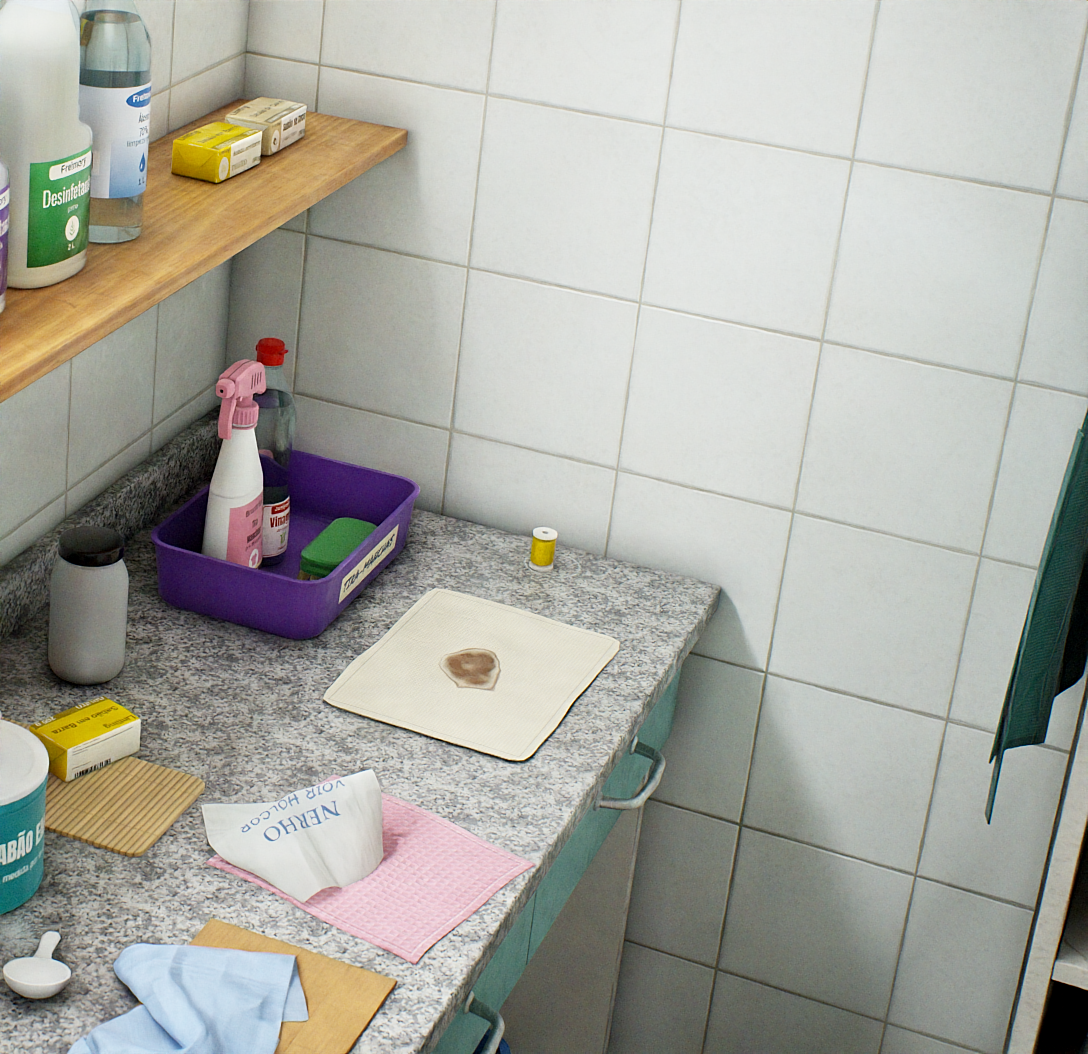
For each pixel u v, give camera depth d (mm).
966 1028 2708
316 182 2437
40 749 2019
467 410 2738
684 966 2847
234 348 2849
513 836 2151
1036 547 2494
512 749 2285
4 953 1945
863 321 2499
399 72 2641
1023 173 2378
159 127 2552
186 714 2318
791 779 2705
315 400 2822
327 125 2636
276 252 2782
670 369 2611
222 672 2399
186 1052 1776
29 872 2002
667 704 2675
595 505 2704
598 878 2823
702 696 2722
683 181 2537
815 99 2446
